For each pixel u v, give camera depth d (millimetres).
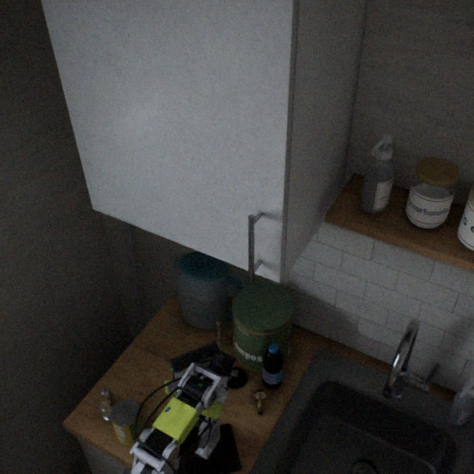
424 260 1358
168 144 1071
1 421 1856
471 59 1032
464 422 1498
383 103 1173
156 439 1183
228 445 1468
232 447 1464
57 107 1618
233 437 1484
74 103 1137
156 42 936
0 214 1560
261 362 1608
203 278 1592
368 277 1487
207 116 978
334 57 992
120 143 1141
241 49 860
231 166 1022
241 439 1490
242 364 1656
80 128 1177
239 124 953
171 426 1199
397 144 1215
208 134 1003
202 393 1243
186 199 1143
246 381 1617
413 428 1559
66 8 991
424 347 1541
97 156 1205
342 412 1679
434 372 1453
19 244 1663
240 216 1092
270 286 1619
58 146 1672
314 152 1068
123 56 992
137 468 1186
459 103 1093
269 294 1596
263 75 869
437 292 1399
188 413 1219
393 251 1390
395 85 1136
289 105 884
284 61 835
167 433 1190
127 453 1466
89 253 1980
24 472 2067
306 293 1654
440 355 1528
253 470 1425
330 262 1525
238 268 1745
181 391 1261
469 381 1424
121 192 1241
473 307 1370
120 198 1256
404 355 1263
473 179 1175
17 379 1858
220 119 967
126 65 1002
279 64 843
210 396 1246
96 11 961
